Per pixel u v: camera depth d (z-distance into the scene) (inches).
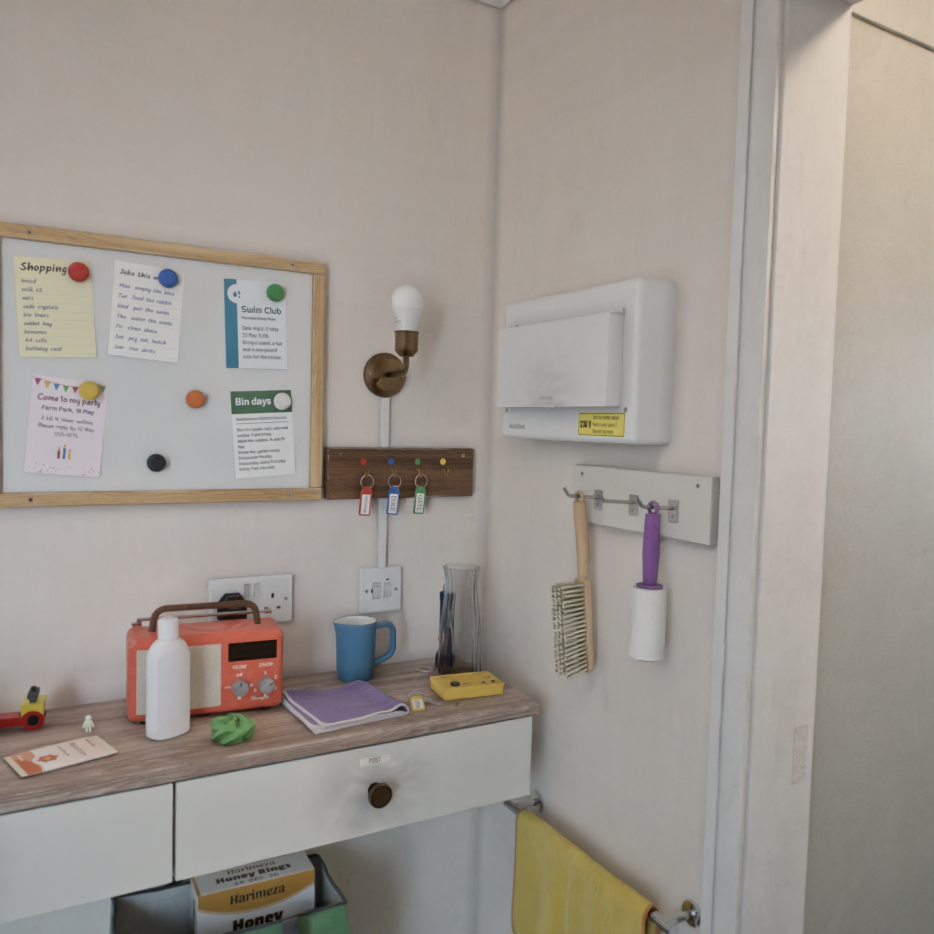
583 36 54.42
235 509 55.40
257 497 55.26
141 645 47.57
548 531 58.17
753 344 41.77
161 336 51.79
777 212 40.94
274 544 56.90
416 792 50.18
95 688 51.71
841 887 53.32
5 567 48.79
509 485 62.58
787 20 40.38
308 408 56.93
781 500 42.39
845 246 49.45
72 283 49.11
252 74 54.14
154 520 52.84
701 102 45.35
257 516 56.18
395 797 49.47
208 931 50.72
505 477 63.07
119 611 52.13
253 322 54.64
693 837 46.16
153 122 51.30
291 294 55.82
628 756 50.90
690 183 46.10
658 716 48.56
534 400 52.69
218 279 53.35
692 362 46.04
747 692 42.32
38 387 48.56
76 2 48.77
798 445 42.78
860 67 49.09
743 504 42.38
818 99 41.86
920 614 55.82
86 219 49.77
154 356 51.62
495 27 63.02
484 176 63.36
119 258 50.32
